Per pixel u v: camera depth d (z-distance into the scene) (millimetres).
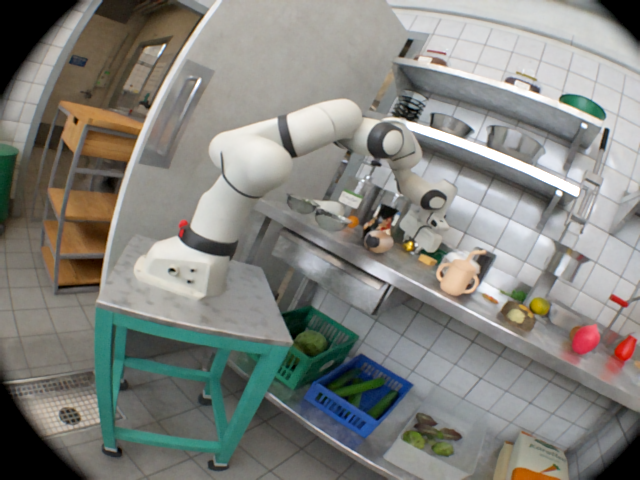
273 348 630
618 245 1028
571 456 984
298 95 1145
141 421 841
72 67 2955
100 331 480
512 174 1131
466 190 1382
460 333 1372
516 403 1203
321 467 979
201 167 993
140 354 1138
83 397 861
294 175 1393
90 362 961
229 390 1244
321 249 974
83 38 2782
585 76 1057
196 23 2575
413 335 1479
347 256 923
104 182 3157
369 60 1328
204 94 843
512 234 1279
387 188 1566
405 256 1140
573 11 1012
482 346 1318
